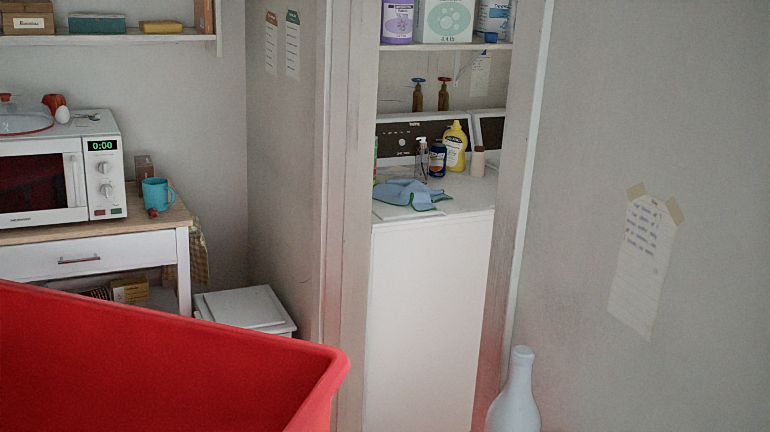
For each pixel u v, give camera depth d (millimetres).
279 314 2438
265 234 2791
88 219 2326
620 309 1038
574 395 1155
